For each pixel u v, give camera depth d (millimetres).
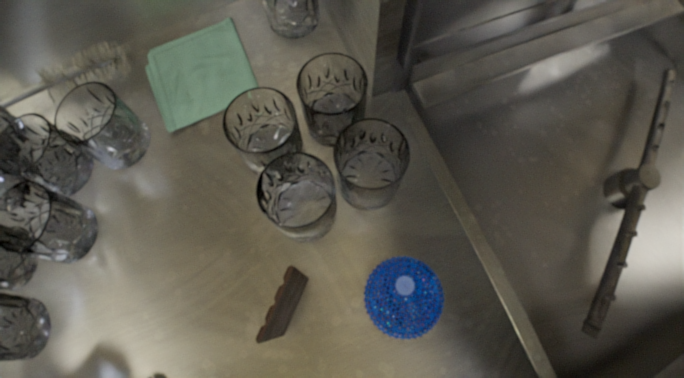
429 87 522
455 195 469
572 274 542
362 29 437
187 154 493
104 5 485
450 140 618
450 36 537
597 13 553
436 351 409
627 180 538
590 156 605
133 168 487
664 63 671
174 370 404
